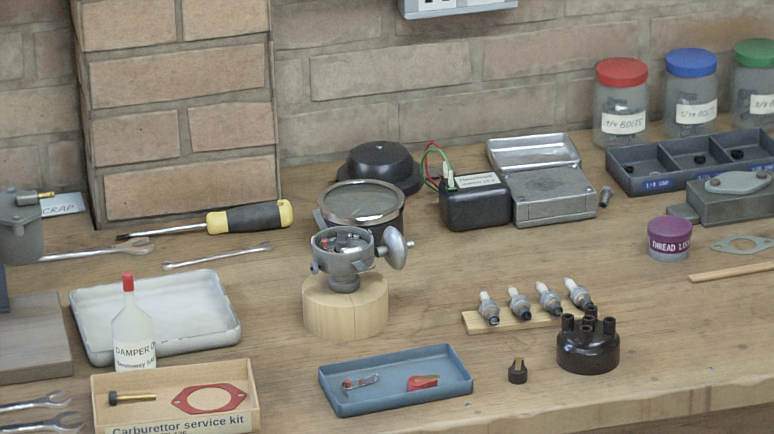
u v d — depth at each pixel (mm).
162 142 2728
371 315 2500
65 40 2759
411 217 2763
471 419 2356
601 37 2924
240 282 2630
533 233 2717
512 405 2377
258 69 2715
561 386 2407
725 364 2437
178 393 2411
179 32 2673
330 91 2870
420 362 2453
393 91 2890
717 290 2581
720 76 2992
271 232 2739
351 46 2851
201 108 2721
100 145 2712
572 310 2534
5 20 2730
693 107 2897
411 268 2648
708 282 2598
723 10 2947
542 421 2374
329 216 2660
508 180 2764
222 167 2762
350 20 2833
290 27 2818
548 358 2459
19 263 2427
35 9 2732
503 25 2886
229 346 2501
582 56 2930
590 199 2729
